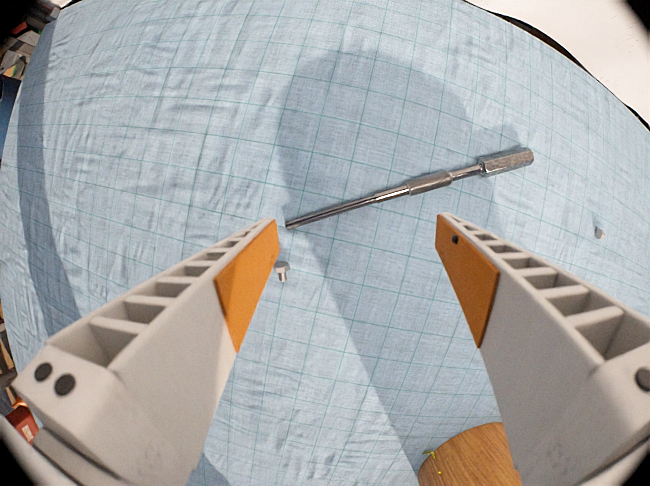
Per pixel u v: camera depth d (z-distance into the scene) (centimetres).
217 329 6.2
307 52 31.9
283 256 35.1
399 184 33.9
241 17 31.1
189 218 34.7
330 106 32.8
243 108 32.9
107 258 35.6
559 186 33.3
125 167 33.9
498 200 33.8
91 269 36.0
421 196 34.0
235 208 34.5
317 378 37.1
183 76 32.3
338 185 34.0
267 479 40.4
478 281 6.6
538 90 31.5
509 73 31.4
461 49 31.3
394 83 32.3
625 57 20.1
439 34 31.1
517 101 32.0
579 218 33.8
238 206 34.5
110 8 29.9
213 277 6.2
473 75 31.7
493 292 5.8
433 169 33.5
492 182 33.5
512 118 32.3
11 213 35.1
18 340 39.2
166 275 6.2
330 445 38.8
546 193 33.5
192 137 33.4
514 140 32.7
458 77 31.9
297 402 37.7
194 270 6.8
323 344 36.5
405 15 30.8
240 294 7.5
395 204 34.2
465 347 36.3
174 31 31.3
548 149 32.7
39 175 34.1
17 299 37.6
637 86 23.4
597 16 18.0
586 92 30.9
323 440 38.7
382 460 39.2
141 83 32.4
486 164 31.1
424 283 35.3
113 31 30.8
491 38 30.7
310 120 33.1
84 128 33.1
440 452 37.3
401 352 36.5
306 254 35.0
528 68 31.1
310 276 35.4
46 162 33.8
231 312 6.8
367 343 36.4
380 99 32.6
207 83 32.5
